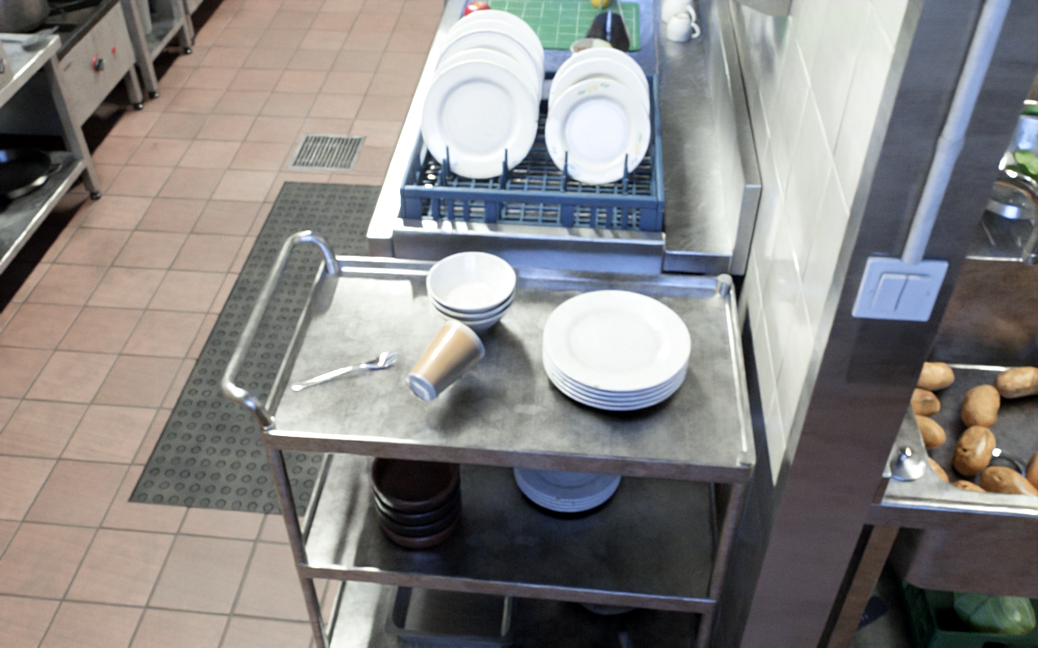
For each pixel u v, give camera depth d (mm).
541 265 1833
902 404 1224
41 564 2343
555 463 1450
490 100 1935
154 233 3371
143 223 3419
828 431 1270
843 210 1134
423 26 4604
